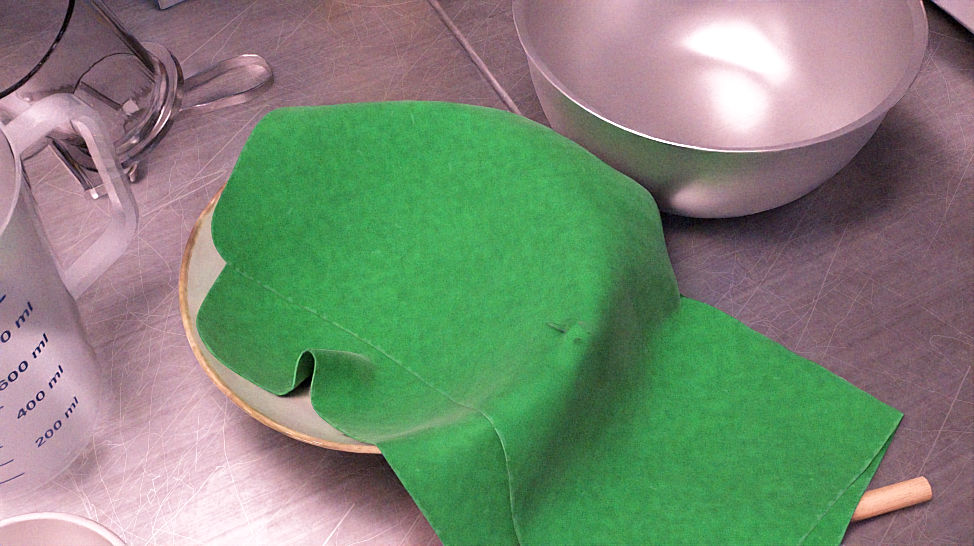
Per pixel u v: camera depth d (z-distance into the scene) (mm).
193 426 507
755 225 571
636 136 495
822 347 526
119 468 495
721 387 510
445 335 505
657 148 495
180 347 534
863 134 509
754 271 554
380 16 677
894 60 553
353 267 528
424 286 521
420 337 511
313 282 523
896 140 605
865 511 465
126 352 533
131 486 489
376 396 491
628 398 490
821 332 531
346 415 474
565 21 612
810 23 615
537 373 441
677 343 524
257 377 471
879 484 482
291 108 534
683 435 496
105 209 588
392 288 524
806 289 546
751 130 608
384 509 481
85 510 483
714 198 518
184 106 634
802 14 617
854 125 490
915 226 569
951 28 660
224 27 674
